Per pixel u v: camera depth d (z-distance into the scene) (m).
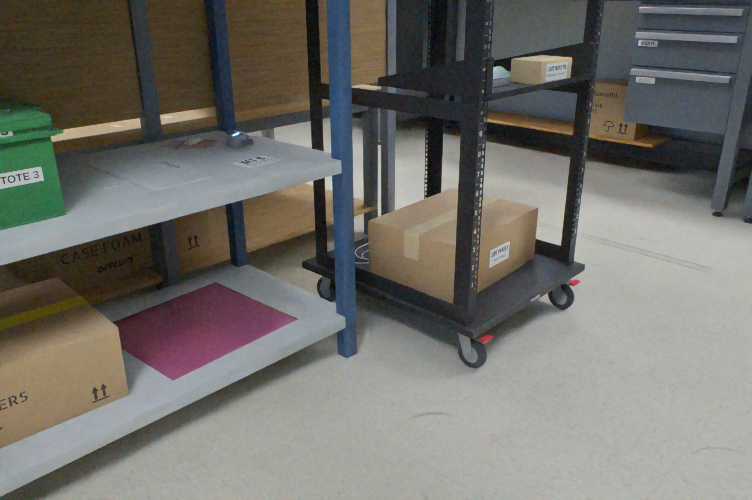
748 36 2.429
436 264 1.672
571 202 1.862
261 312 1.667
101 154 1.550
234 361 1.452
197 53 1.717
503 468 1.304
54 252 1.708
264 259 2.295
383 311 1.929
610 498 1.227
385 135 2.329
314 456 1.340
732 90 2.520
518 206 1.891
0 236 1.049
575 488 1.252
